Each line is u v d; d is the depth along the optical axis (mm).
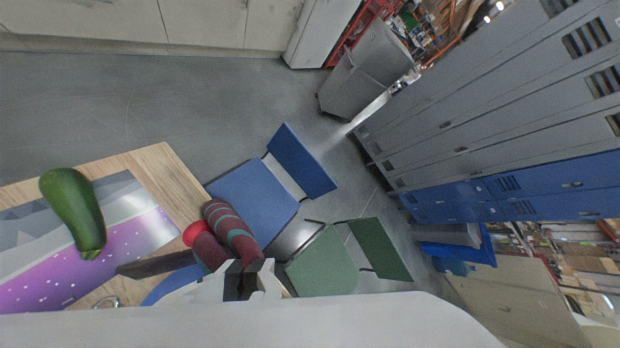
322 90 1958
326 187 696
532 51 965
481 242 1710
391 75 1625
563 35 880
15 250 253
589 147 1014
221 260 123
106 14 811
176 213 382
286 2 1360
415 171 1819
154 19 937
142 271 283
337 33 1955
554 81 971
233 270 85
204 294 73
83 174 303
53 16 721
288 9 1428
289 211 844
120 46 988
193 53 1294
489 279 1975
